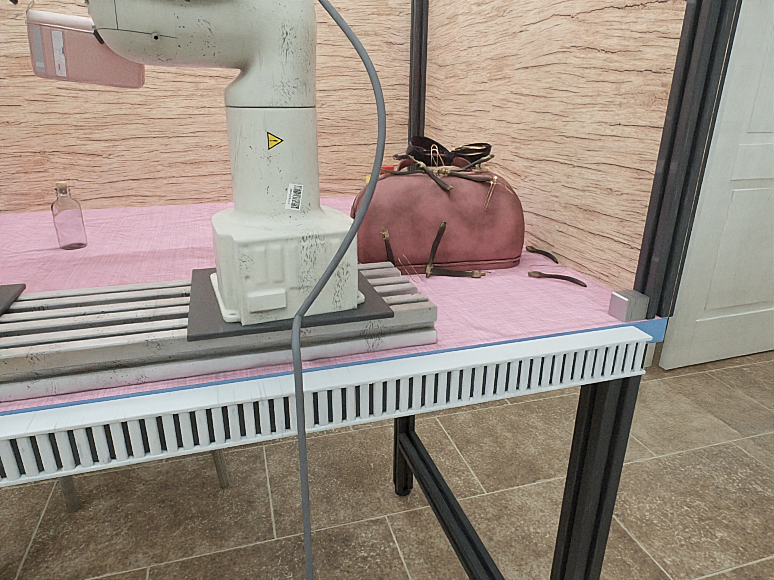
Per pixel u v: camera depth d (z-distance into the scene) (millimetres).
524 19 796
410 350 510
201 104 1083
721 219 2061
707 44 485
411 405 491
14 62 968
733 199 2038
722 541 1398
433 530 1425
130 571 1296
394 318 499
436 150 739
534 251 815
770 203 2109
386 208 688
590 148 685
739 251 2147
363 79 1162
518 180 857
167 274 712
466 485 1588
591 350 532
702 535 1417
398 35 1153
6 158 1015
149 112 1060
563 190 748
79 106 1021
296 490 1562
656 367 2280
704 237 2049
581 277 715
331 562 1325
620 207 645
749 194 2056
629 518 1471
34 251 806
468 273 708
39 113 1006
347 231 457
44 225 958
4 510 1478
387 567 1313
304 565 1316
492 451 1739
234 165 466
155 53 402
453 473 1638
